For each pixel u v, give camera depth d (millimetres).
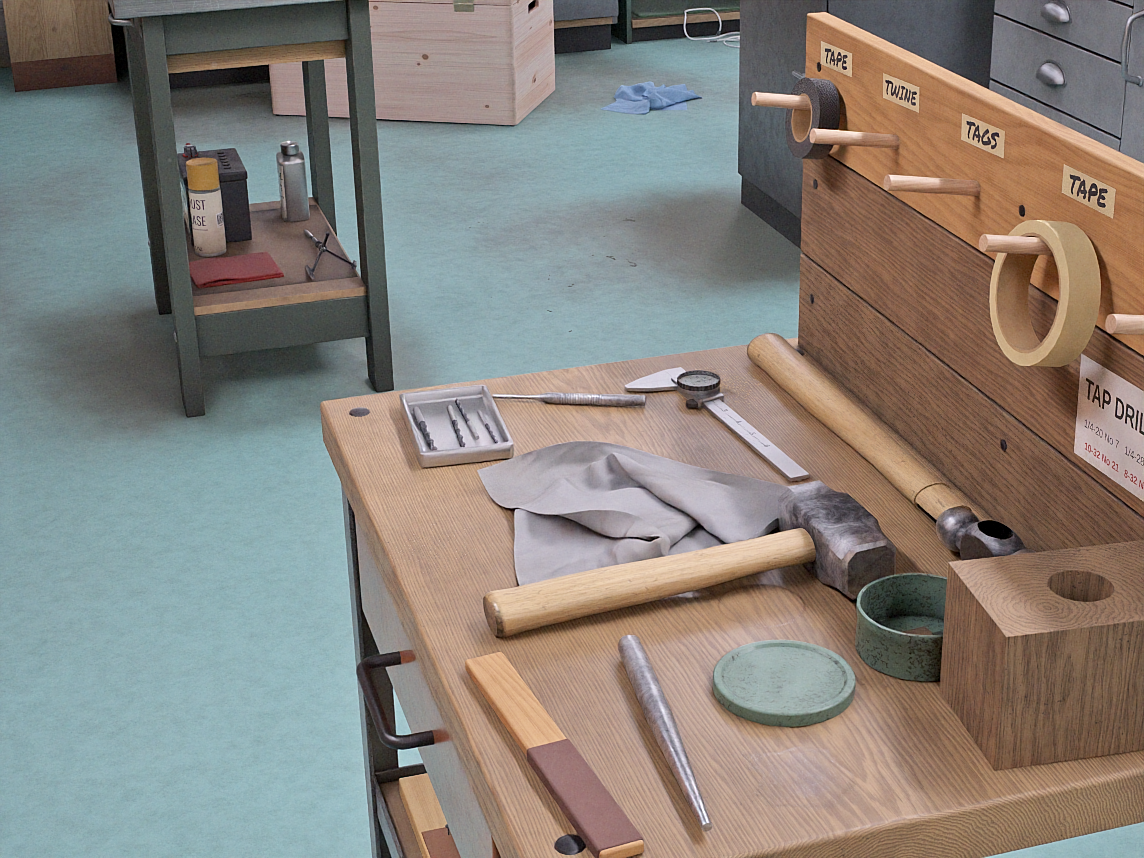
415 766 1732
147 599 3018
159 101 3427
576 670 1183
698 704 1144
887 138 1420
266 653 2855
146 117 4038
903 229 1438
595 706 1145
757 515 1368
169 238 3533
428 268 4472
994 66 3940
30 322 4198
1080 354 1209
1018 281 1231
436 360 3934
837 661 1170
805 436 1501
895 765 1080
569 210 4867
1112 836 2389
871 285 1509
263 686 2769
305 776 2554
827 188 1568
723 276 4375
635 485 1421
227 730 2662
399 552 1335
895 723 1120
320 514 3285
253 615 2963
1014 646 1039
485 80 5604
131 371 3916
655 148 5391
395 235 4709
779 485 1417
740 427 1508
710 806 1048
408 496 1417
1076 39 3613
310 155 4242
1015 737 1065
